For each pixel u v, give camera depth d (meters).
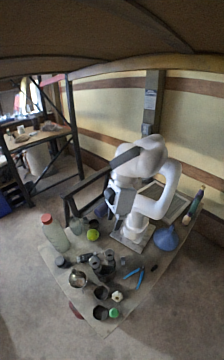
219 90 0.820
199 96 0.961
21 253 1.311
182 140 1.270
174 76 1.017
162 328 0.777
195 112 1.054
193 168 1.306
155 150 0.338
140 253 0.652
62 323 0.800
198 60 0.567
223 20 0.210
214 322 0.731
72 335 0.726
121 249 0.681
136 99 1.421
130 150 0.329
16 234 1.513
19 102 3.697
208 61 0.534
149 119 1.281
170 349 0.620
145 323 0.827
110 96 1.659
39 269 1.193
